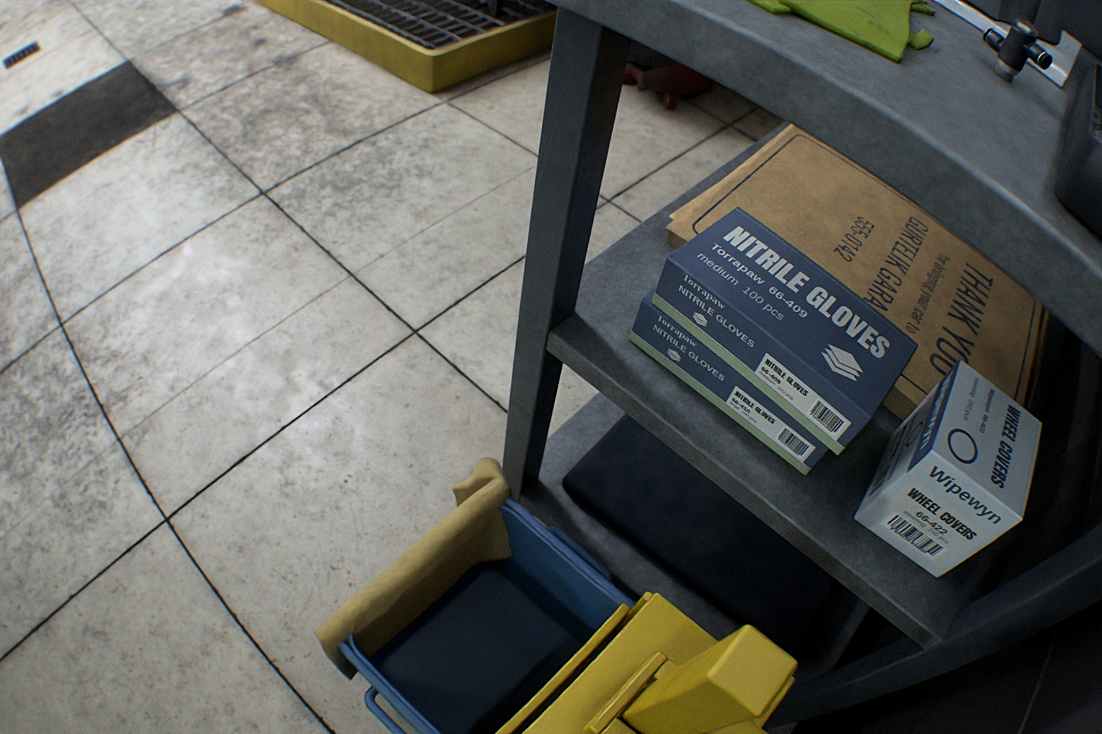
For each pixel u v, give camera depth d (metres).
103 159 1.503
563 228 0.528
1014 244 0.267
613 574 0.871
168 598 0.877
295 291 1.290
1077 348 0.795
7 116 1.635
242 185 1.473
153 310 1.214
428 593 0.785
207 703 0.790
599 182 0.519
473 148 1.642
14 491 0.913
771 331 0.506
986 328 0.676
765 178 0.778
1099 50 0.571
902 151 0.288
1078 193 0.250
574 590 0.796
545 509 0.918
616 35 0.400
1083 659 0.347
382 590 0.690
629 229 1.518
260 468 1.048
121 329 1.173
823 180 0.799
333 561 0.972
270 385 1.149
